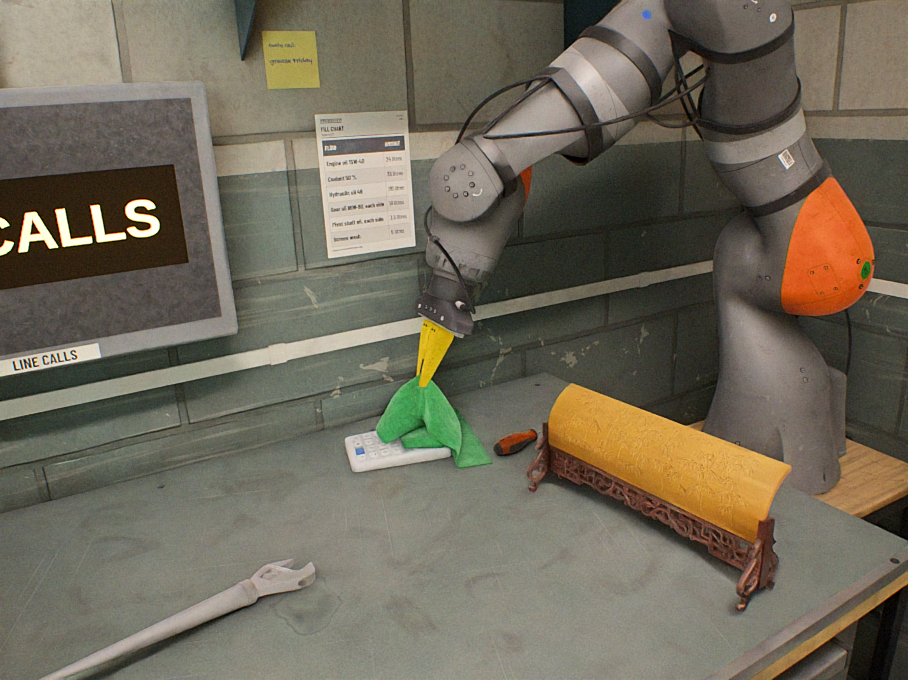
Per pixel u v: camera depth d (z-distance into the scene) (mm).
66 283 780
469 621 666
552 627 652
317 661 622
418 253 1117
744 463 679
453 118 1090
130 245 805
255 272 991
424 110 1061
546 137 856
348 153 1016
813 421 1052
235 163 940
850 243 930
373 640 646
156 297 835
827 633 658
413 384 996
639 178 1318
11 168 724
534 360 1295
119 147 774
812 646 648
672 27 876
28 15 776
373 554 779
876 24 1167
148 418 963
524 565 747
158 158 798
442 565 754
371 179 1045
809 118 1315
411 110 1051
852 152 1254
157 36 852
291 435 1082
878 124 1202
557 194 1229
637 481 770
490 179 861
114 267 802
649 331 1435
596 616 664
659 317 1440
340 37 969
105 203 780
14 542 823
